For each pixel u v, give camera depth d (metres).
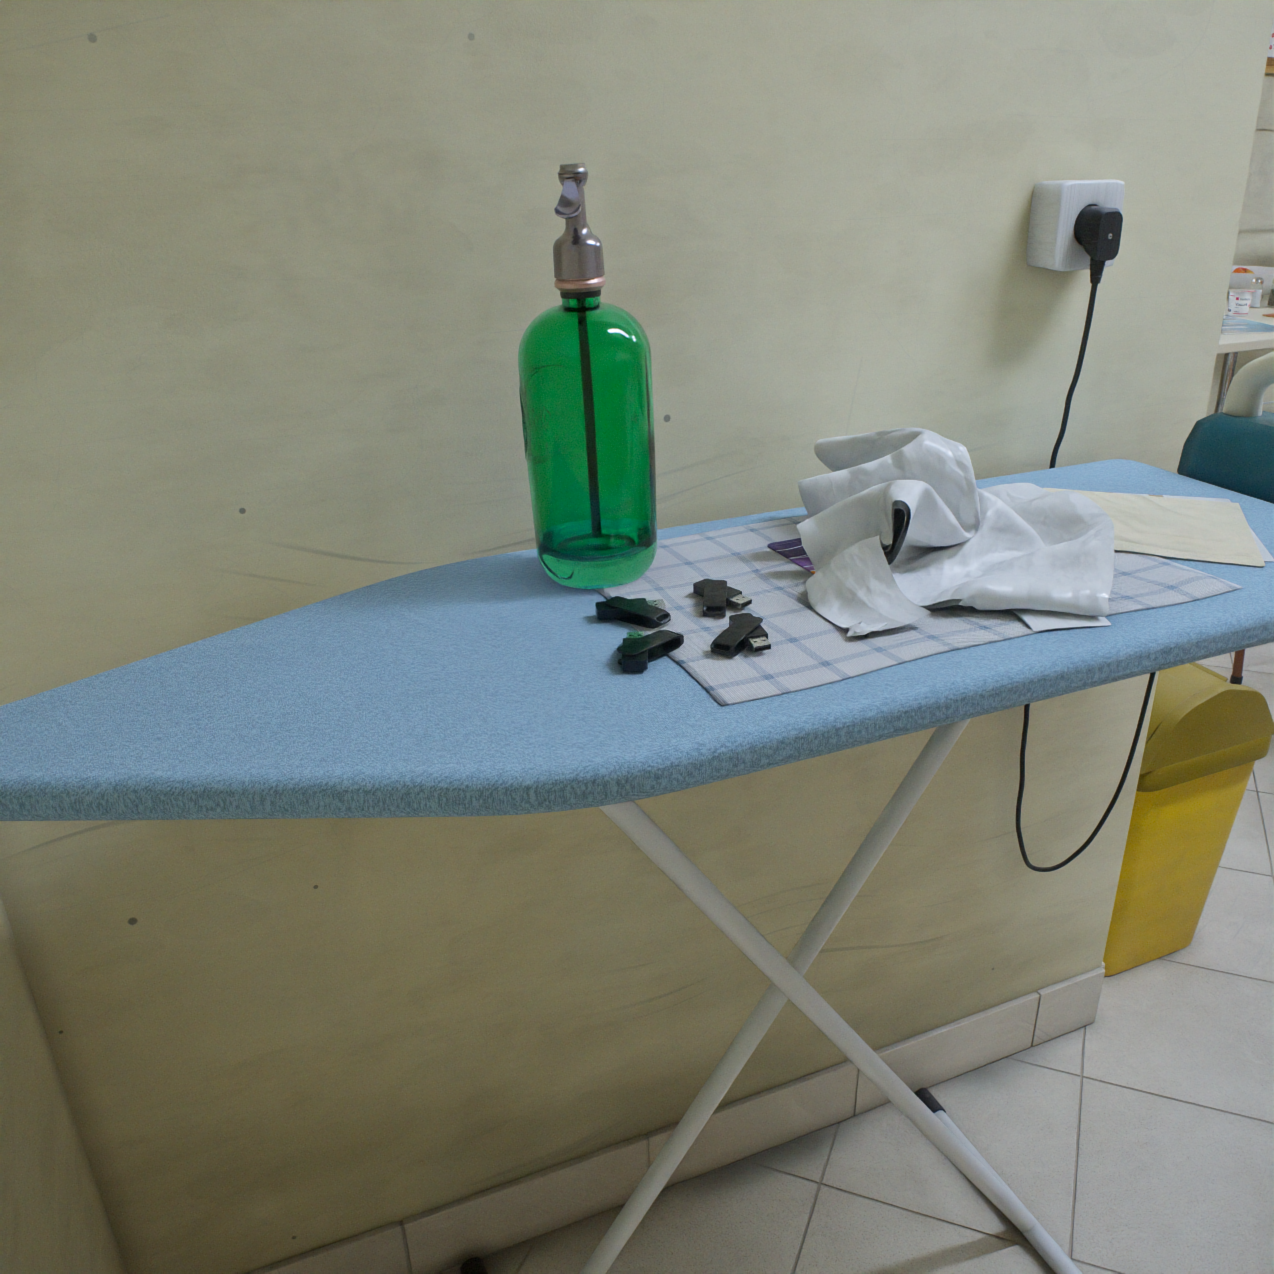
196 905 0.986
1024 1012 1.530
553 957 1.171
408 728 0.658
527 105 0.845
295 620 0.815
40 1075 0.924
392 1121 1.169
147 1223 1.095
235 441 0.853
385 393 0.885
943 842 1.344
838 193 0.973
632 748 0.630
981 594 0.783
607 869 1.155
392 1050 1.134
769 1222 1.324
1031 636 0.758
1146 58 1.045
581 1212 1.325
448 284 0.872
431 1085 1.171
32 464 0.803
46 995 0.962
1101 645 0.742
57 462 0.809
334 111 0.795
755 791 1.195
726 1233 1.311
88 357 0.792
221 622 0.901
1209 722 1.513
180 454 0.841
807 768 1.212
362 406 0.882
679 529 0.987
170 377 0.818
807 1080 1.400
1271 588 0.828
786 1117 1.410
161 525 0.855
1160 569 0.865
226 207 0.791
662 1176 1.076
